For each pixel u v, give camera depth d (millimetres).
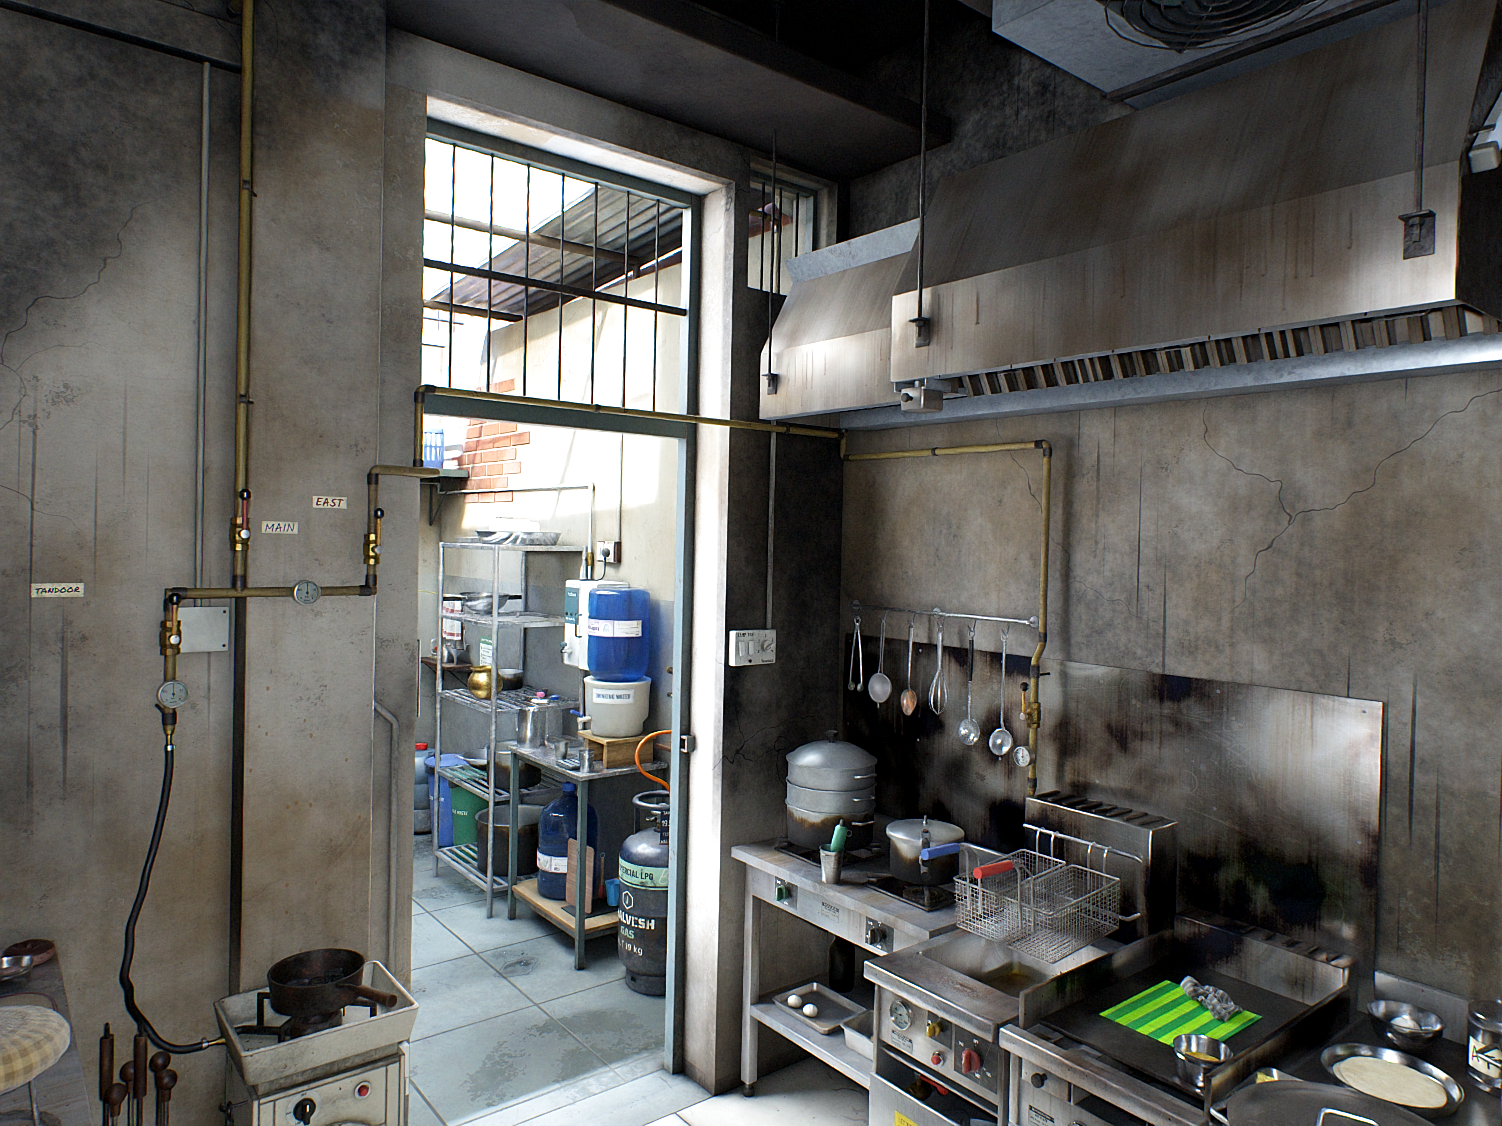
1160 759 2501
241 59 2195
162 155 2135
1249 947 2232
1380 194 1501
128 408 2108
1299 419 2252
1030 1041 1937
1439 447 2037
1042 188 2087
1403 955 2079
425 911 4606
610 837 4633
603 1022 3598
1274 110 1724
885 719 3250
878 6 2988
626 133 2852
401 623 2483
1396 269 1483
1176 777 2468
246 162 2076
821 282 3003
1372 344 2132
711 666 3173
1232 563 2368
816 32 3150
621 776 4560
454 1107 3047
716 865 3142
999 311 2054
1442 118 1475
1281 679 2277
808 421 3180
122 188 2092
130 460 2113
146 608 2138
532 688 5221
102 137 2067
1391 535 2104
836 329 2812
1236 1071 1762
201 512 2185
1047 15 1712
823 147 3117
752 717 3199
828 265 2980
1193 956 2333
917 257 2297
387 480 2452
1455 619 2012
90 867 2086
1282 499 2279
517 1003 3728
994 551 2917
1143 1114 1745
